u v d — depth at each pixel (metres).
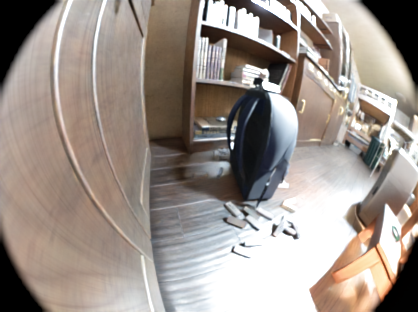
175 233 0.354
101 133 0.111
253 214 0.412
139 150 0.355
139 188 0.297
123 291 0.068
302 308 0.117
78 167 0.065
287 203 0.455
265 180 0.423
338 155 1.158
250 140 0.438
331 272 0.180
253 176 0.416
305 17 0.370
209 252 0.312
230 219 0.398
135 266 0.131
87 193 0.078
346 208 0.418
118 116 0.178
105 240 0.087
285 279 0.220
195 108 0.895
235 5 0.369
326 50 0.699
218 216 0.425
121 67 0.156
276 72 0.739
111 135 0.138
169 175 0.588
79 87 0.055
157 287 0.161
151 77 0.665
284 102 0.314
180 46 0.599
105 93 0.108
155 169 0.615
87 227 0.066
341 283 0.119
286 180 0.626
